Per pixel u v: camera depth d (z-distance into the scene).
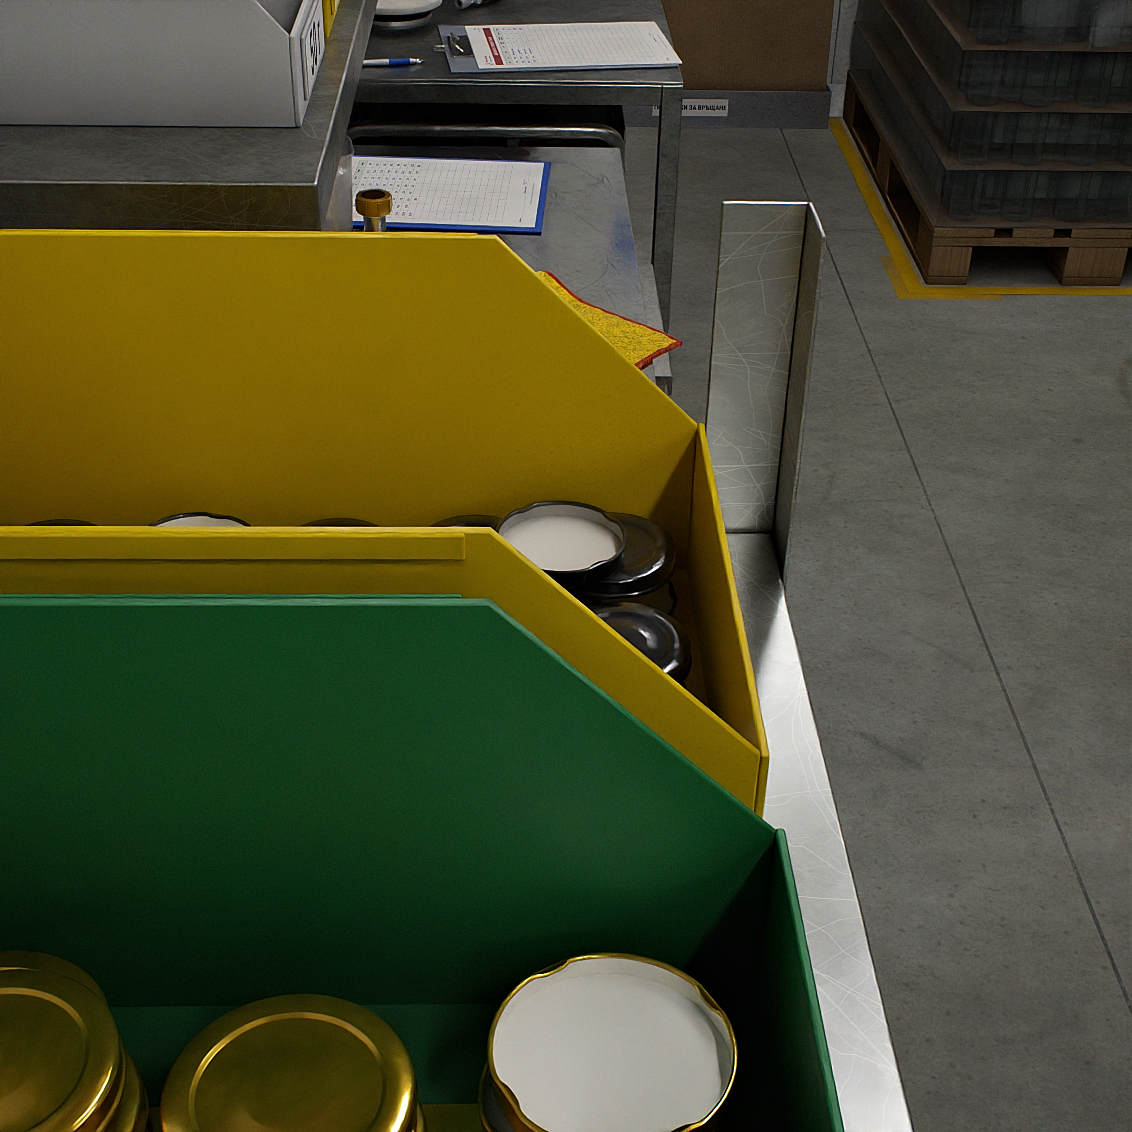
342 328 0.618
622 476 0.657
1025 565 2.954
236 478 0.653
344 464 0.651
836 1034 0.489
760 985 0.483
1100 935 2.215
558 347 0.625
